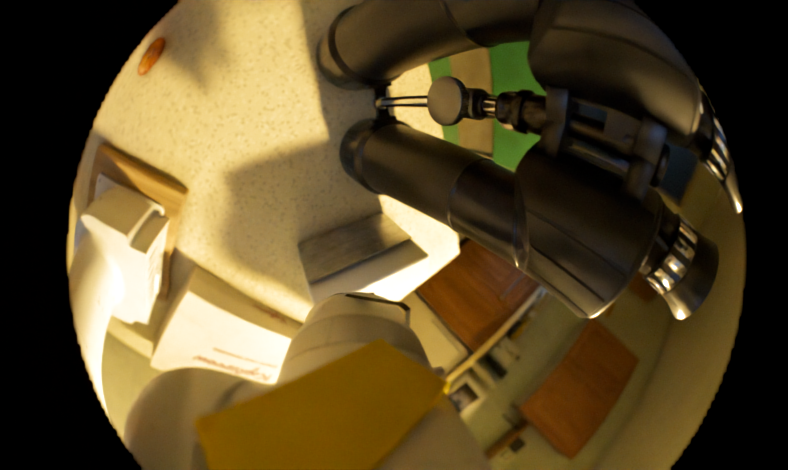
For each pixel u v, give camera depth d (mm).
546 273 79
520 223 92
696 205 724
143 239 86
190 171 136
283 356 305
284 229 254
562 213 64
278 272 283
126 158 60
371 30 83
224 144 149
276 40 112
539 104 65
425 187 143
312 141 211
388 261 258
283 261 279
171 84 64
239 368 254
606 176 54
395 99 154
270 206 225
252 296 273
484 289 1528
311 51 141
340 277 239
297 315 354
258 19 81
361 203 305
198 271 187
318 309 118
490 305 1439
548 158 69
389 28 76
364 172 205
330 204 276
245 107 141
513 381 1475
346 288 226
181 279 179
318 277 227
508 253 109
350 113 215
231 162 165
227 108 129
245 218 211
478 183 114
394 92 225
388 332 80
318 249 266
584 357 1133
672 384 459
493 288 1510
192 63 68
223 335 207
